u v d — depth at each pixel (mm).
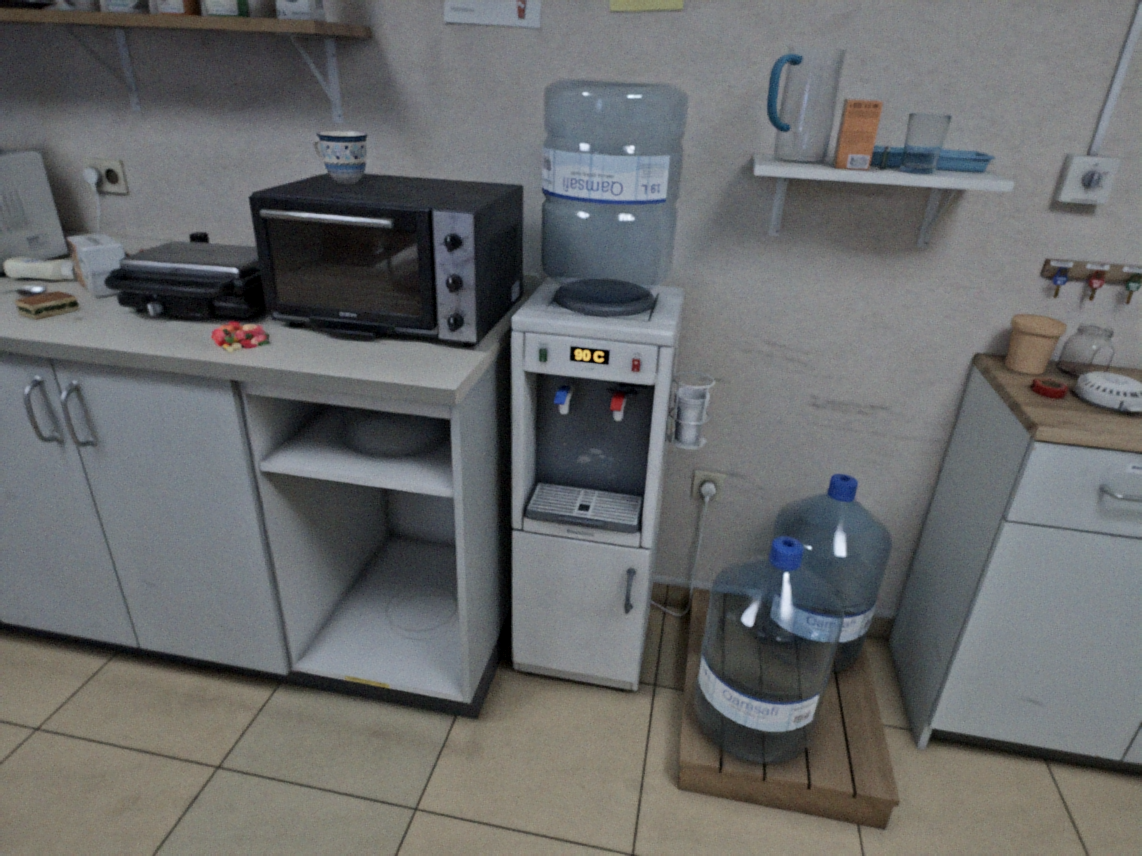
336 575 1877
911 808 1582
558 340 1422
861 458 1831
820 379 1762
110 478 1539
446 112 1654
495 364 1524
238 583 1606
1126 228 1498
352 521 1930
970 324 1640
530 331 1426
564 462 1679
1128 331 1583
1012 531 1411
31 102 1836
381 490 2091
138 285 1428
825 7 1430
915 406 1746
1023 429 1374
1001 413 1481
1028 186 1498
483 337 1425
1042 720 1593
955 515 1660
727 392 1822
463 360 1378
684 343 1787
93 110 1813
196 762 1616
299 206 1346
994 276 1586
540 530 1632
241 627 1667
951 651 1586
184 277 1477
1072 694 1549
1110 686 1522
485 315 1421
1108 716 1556
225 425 1418
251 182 1818
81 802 1519
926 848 1502
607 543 1622
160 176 1857
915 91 1463
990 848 1507
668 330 1380
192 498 1520
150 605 1694
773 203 1606
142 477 1521
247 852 1438
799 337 1726
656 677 1893
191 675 1835
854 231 1600
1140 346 1592
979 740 1726
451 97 1638
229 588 1618
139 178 1871
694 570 2035
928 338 1671
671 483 1968
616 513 1602
